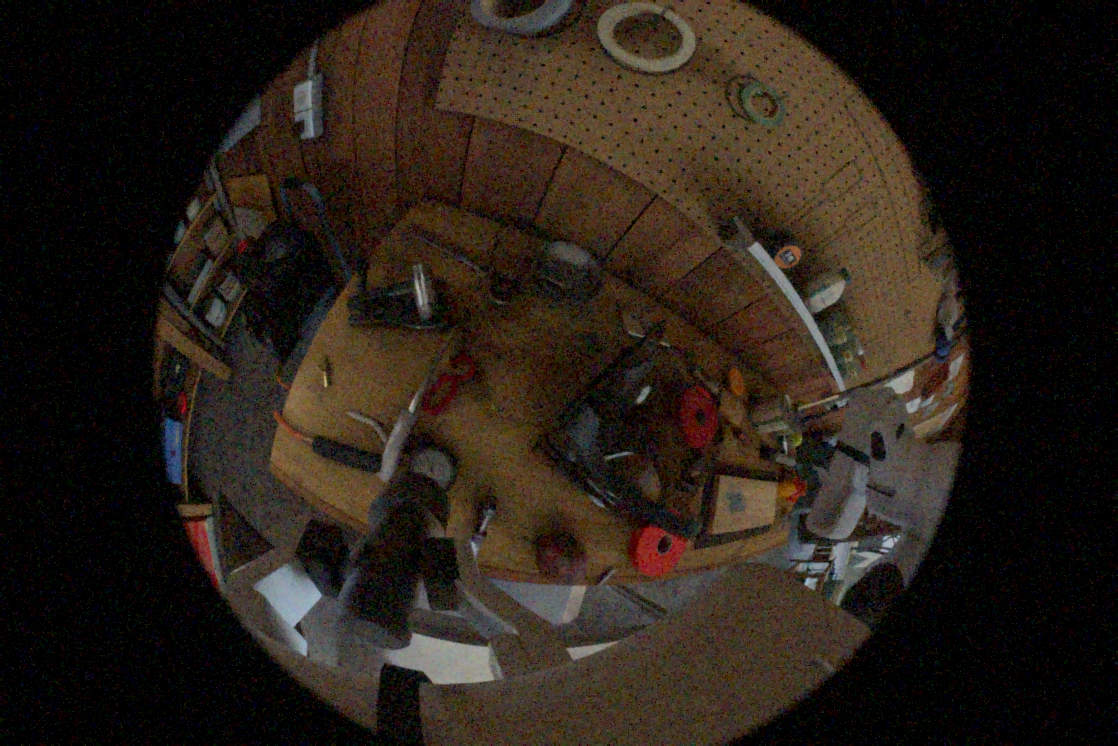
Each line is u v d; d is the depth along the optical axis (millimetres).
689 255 435
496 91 202
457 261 410
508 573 284
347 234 546
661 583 1224
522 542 309
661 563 345
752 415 595
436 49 117
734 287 459
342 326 297
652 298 579
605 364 459
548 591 804
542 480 352
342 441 255
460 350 366
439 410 321
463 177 381
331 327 288
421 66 143
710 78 119
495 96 210
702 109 170
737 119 158
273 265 262
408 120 248
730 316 542
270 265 257
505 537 304
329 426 251
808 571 1444
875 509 71
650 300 570
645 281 537
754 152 190
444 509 77
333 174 328
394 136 275
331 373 273
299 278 342
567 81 183
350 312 308
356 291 320
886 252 137
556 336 438
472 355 371
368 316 290
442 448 284
